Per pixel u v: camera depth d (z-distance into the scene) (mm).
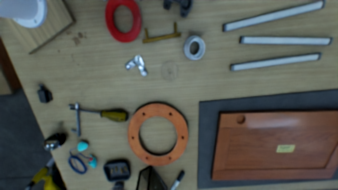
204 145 507
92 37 383
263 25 370
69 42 388
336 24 369
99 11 360
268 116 442
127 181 583
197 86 432
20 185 1866
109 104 456
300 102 444
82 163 522
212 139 498
